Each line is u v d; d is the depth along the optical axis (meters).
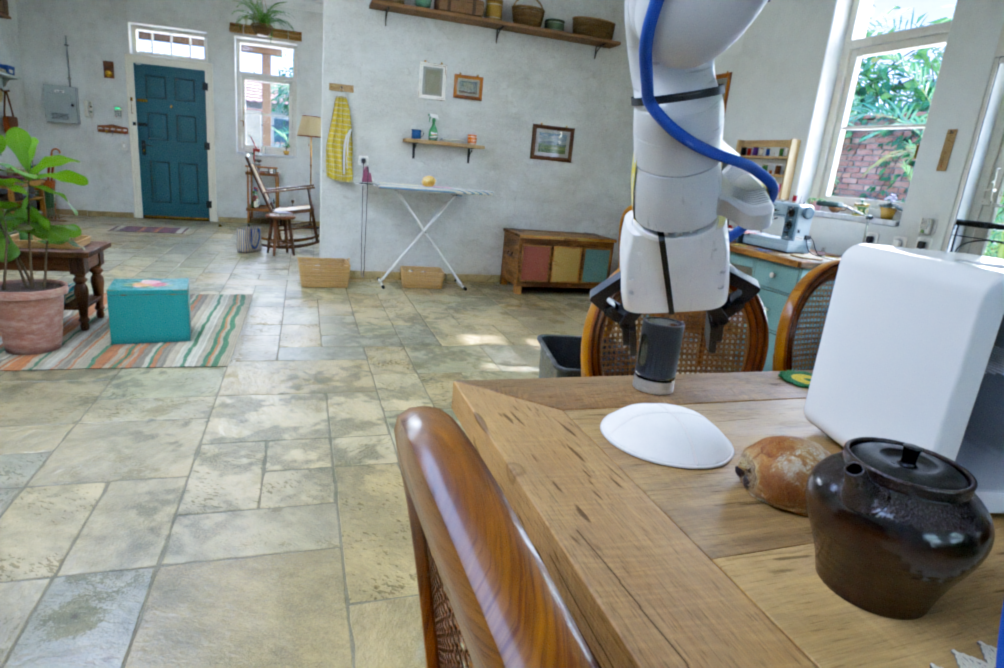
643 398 0.859
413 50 4.932
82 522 1.666
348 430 2.388
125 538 1.618
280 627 1.367
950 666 0.403
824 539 0.461
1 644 1.243
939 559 0.404
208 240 6.707
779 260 3.205
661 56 0.393
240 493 1.883
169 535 1.651
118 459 2.010
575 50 5.342
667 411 0.728
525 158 5.493
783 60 4.086
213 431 2.272
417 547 0.500
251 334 3.487
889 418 0.636
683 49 0.383
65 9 7.186
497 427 0.720
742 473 0.633
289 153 8.563
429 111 5.114
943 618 0.451
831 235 3.722
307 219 8.781
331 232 5.158
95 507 1.742
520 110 5.350
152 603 1.399
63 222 7.119
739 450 0.717
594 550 0.499
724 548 0.518
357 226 5.211
